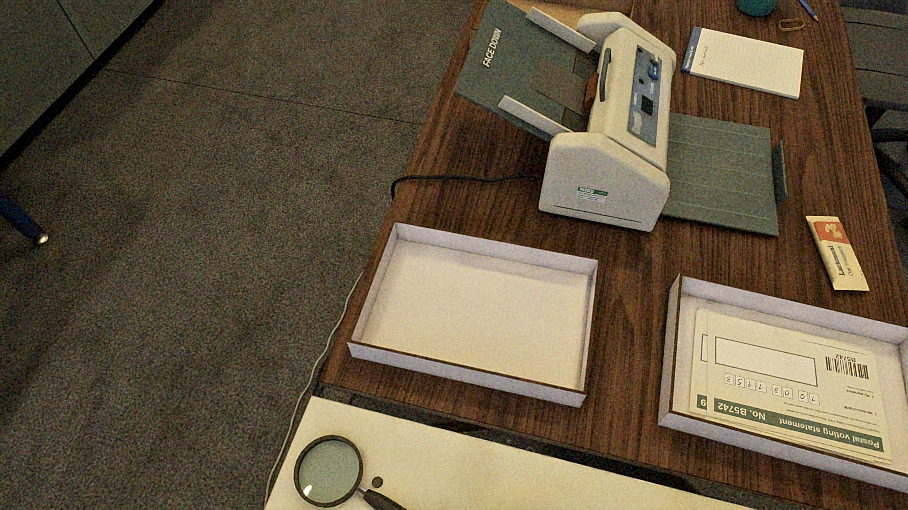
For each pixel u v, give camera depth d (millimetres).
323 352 1564
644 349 749
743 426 683
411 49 2346
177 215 1850
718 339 747
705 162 923
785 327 762
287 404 1486
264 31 2422
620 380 724
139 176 1949
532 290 797
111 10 2237
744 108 1016
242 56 2325
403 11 2502
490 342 751
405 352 699
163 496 1358
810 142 966
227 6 2531
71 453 1417
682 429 682
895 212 1842
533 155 952
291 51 2342
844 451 665
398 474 660
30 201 1887
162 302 1663
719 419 688
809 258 830
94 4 2155
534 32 897
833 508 637
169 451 1418
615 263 827
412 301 788
